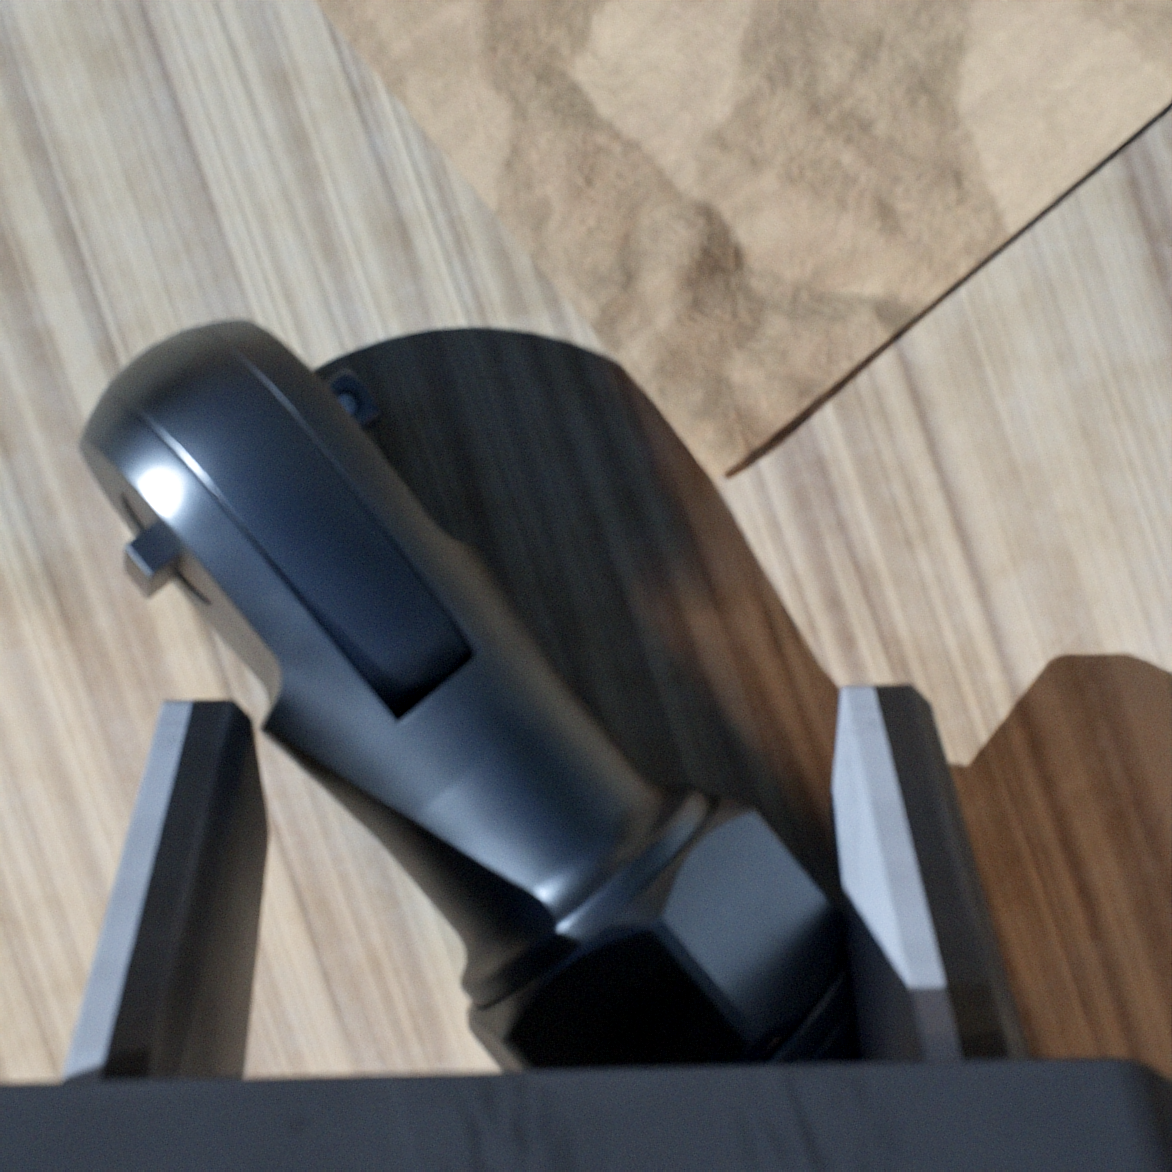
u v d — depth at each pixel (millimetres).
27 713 234
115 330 232
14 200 231
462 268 232
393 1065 236
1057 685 234
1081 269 232
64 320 232
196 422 196
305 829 234
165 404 198
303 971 235
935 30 230
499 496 233
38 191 231
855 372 232
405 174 231
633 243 230
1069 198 232
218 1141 145
